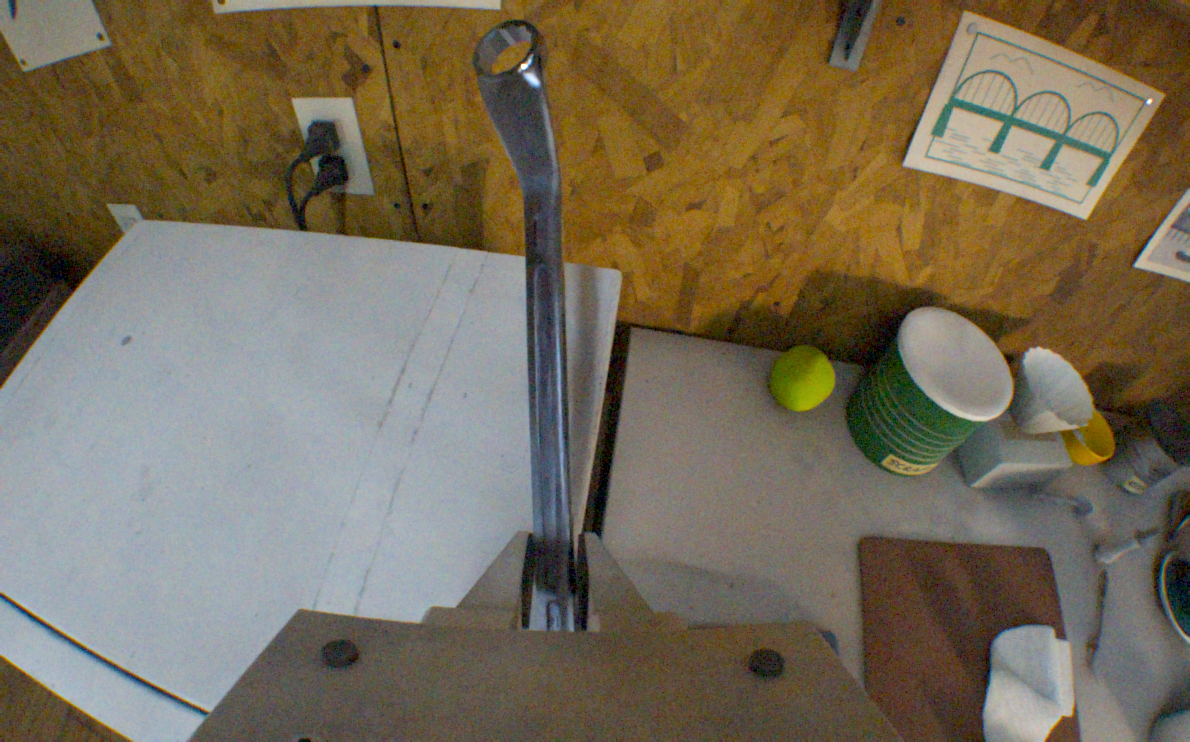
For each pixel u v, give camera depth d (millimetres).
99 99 436
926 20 296
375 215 543
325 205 539
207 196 546
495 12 355
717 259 521
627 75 385
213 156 496
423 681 72
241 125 461
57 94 429
